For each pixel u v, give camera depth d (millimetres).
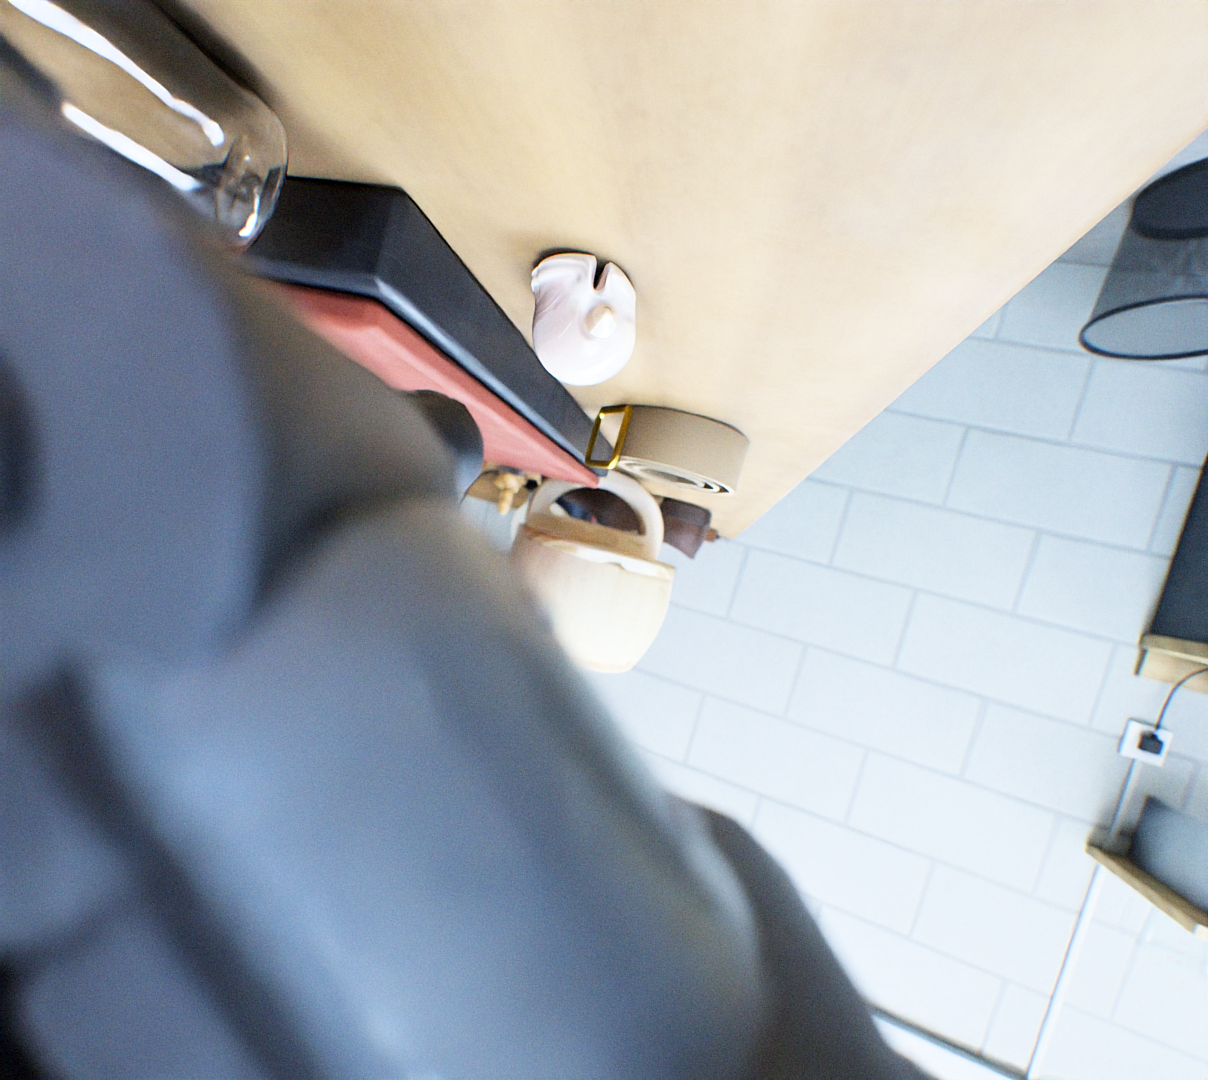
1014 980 1250
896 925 1314
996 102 78
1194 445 1179
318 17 96
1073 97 74
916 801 1309
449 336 181
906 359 162
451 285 174
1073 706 1229
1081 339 1082
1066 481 1240
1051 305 1254
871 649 1340
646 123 99
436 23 90
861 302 138
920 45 73
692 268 144
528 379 252
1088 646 1223
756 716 1410
